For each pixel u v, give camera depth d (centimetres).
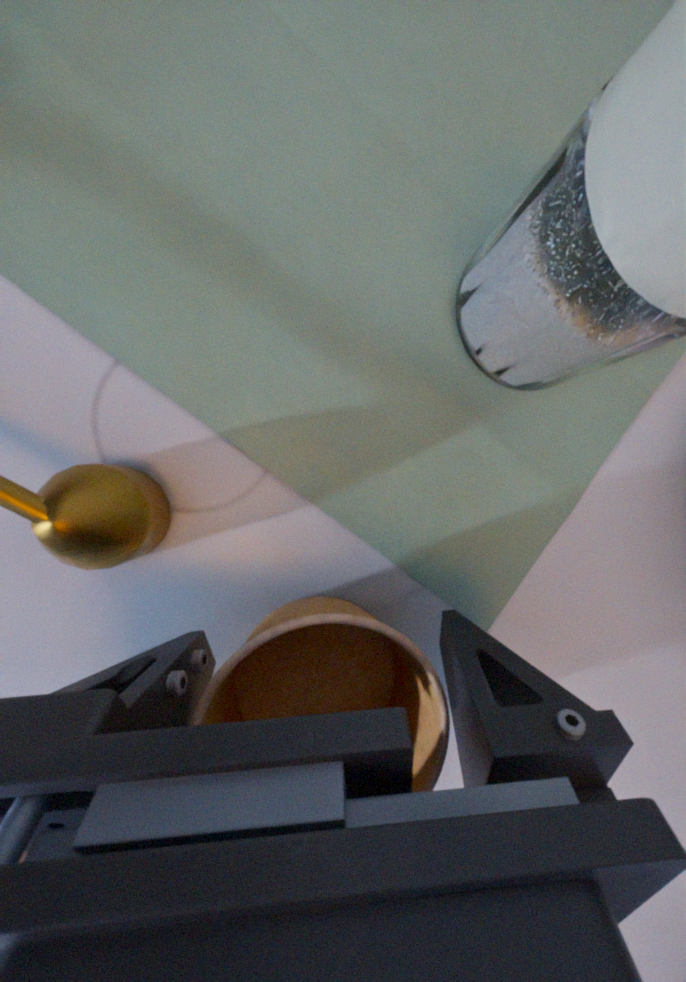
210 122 13.1
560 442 16.2
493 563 16.0
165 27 12.6
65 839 6.1
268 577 14.5
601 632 17.3
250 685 14.1
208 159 13.1
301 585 14.7
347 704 14.8
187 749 6.4
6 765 6.3
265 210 13.5
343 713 6.9
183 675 9.8
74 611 13.4
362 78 13.9
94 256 12.7
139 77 12.6
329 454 14.5
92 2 11.9
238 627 14.4
